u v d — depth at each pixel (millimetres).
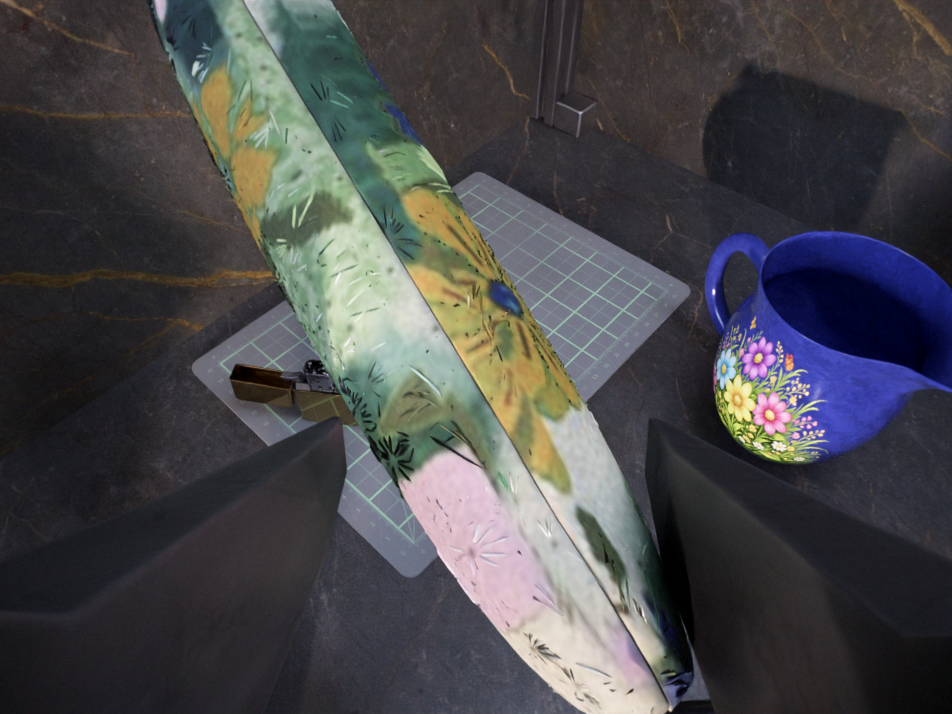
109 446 411
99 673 53
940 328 325
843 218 515
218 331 469
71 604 51
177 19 104
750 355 345
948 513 380
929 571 55
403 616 345
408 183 95
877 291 363
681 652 78
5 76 299
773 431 353
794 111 492
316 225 93
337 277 91
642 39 542
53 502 387
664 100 561
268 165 96
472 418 84
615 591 78
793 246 357
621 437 413
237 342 459
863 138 470
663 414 424
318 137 95
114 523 66
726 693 74
